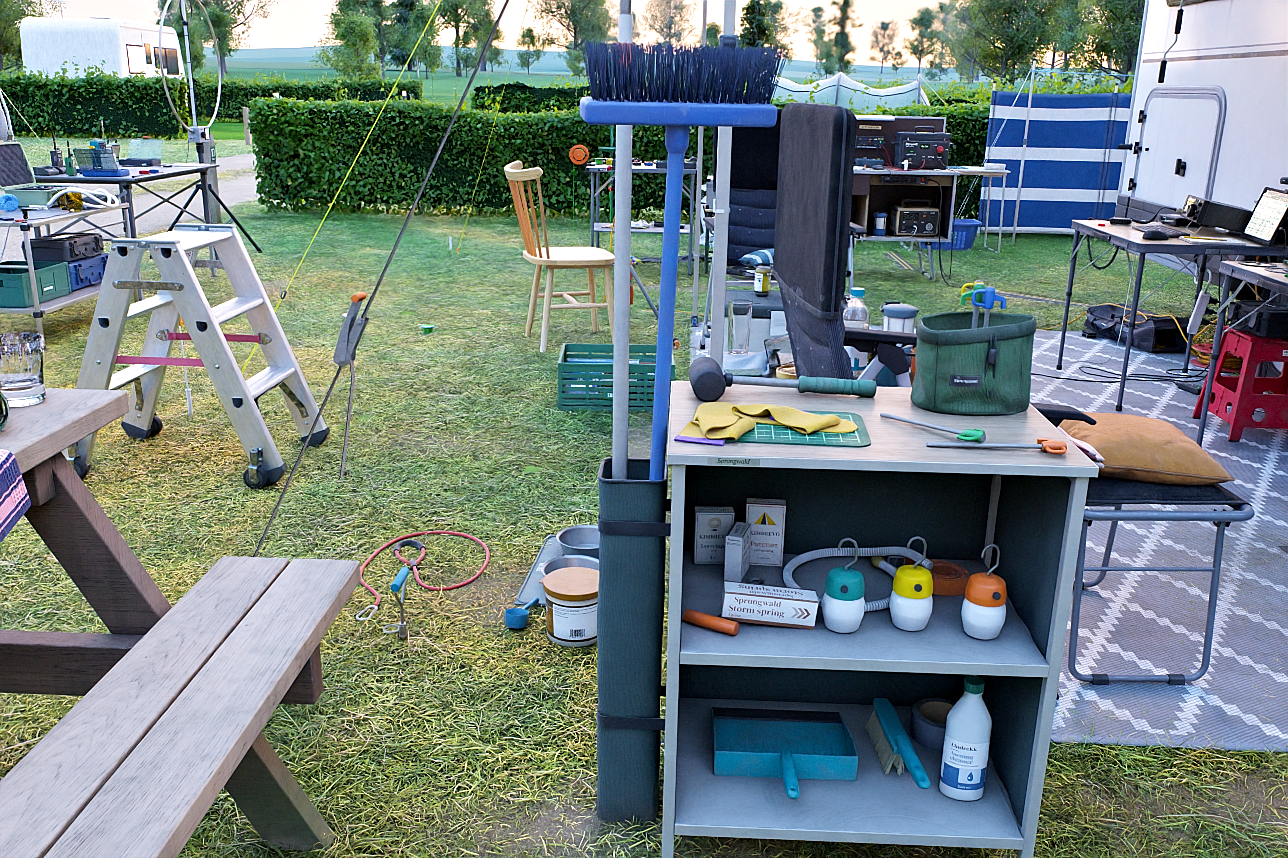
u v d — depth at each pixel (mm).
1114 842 1900
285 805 1816
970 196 9947
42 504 1671
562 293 5581
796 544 2024
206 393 4483
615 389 1767
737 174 5118
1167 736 2209
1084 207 9504
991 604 1688
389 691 2314
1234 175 5061
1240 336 4143
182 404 4339
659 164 7270
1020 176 9094
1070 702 2323
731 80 1501
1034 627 1743
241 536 3096
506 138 9993
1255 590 2870
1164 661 2503
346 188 10147
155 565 2910
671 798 1744
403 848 1853
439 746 2135
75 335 5434
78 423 1689
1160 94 5853
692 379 1825
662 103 1479
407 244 8681
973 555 2014
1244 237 4411
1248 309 4095
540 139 9933
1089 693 2362
